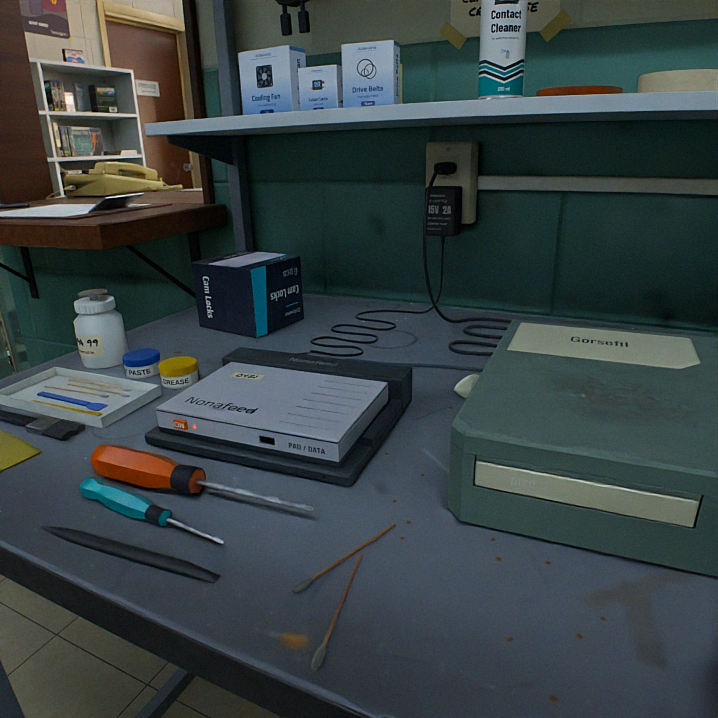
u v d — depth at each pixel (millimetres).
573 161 751
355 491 422
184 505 410
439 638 291
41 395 600
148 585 332
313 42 855
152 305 1213
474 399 397
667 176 707
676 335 515
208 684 1132
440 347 723
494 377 434
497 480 357
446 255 879
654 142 700
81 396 599
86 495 414
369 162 882
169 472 418
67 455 483
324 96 733
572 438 339
